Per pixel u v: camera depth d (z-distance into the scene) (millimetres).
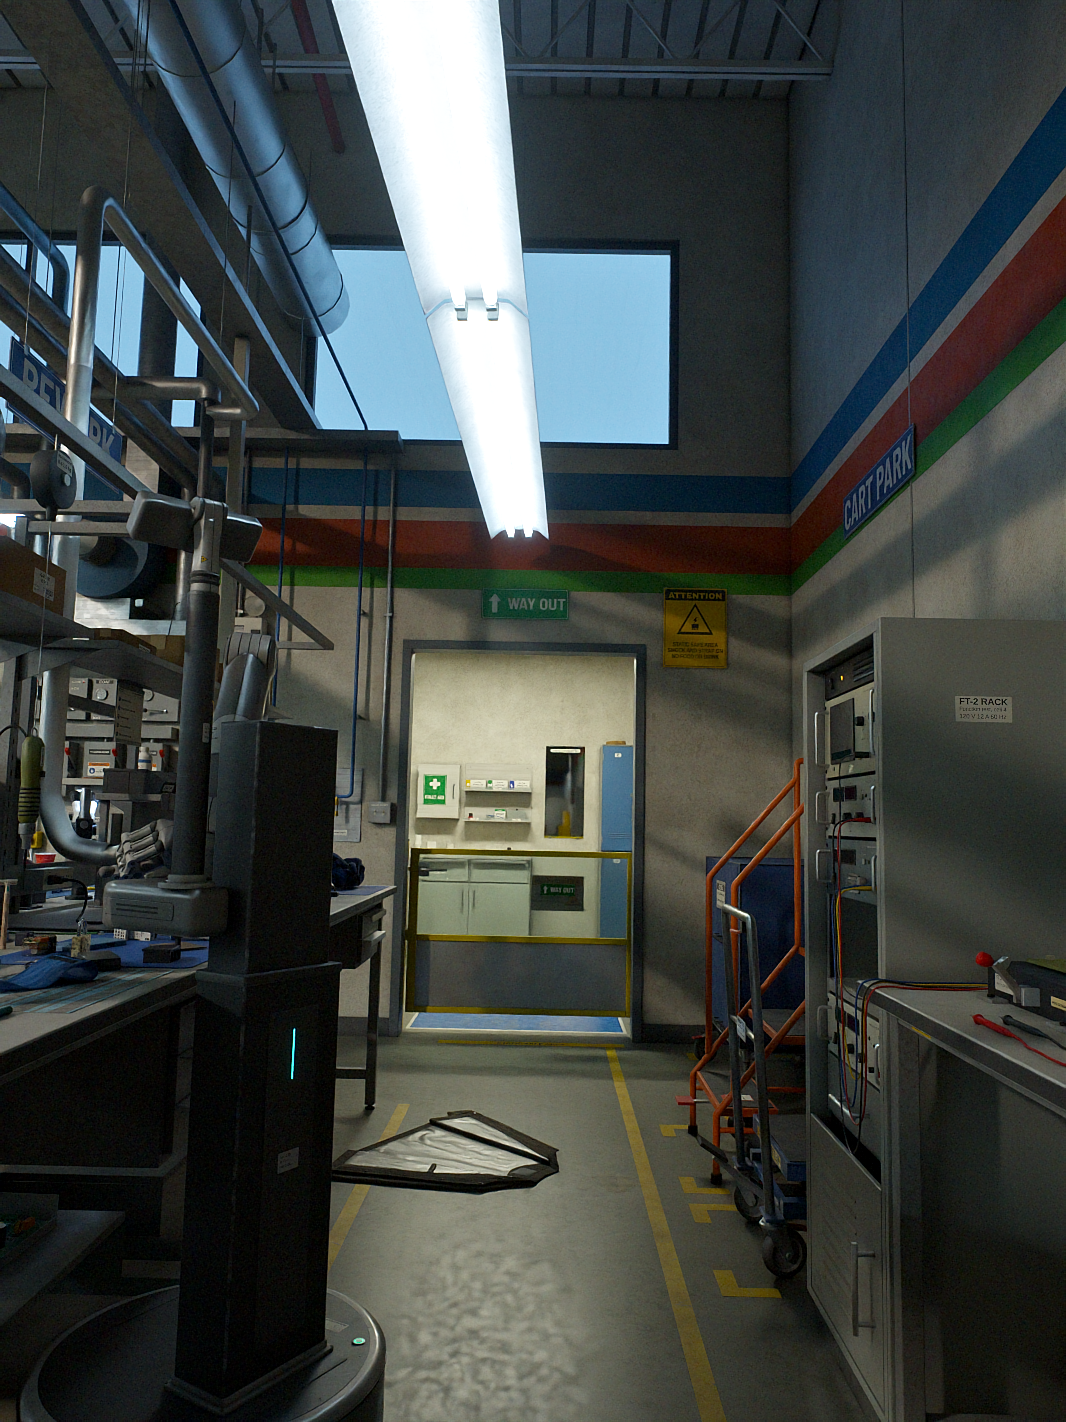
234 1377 1574
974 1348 1832
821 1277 2290
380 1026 5479
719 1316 2430
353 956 3758
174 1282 2218
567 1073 4755
